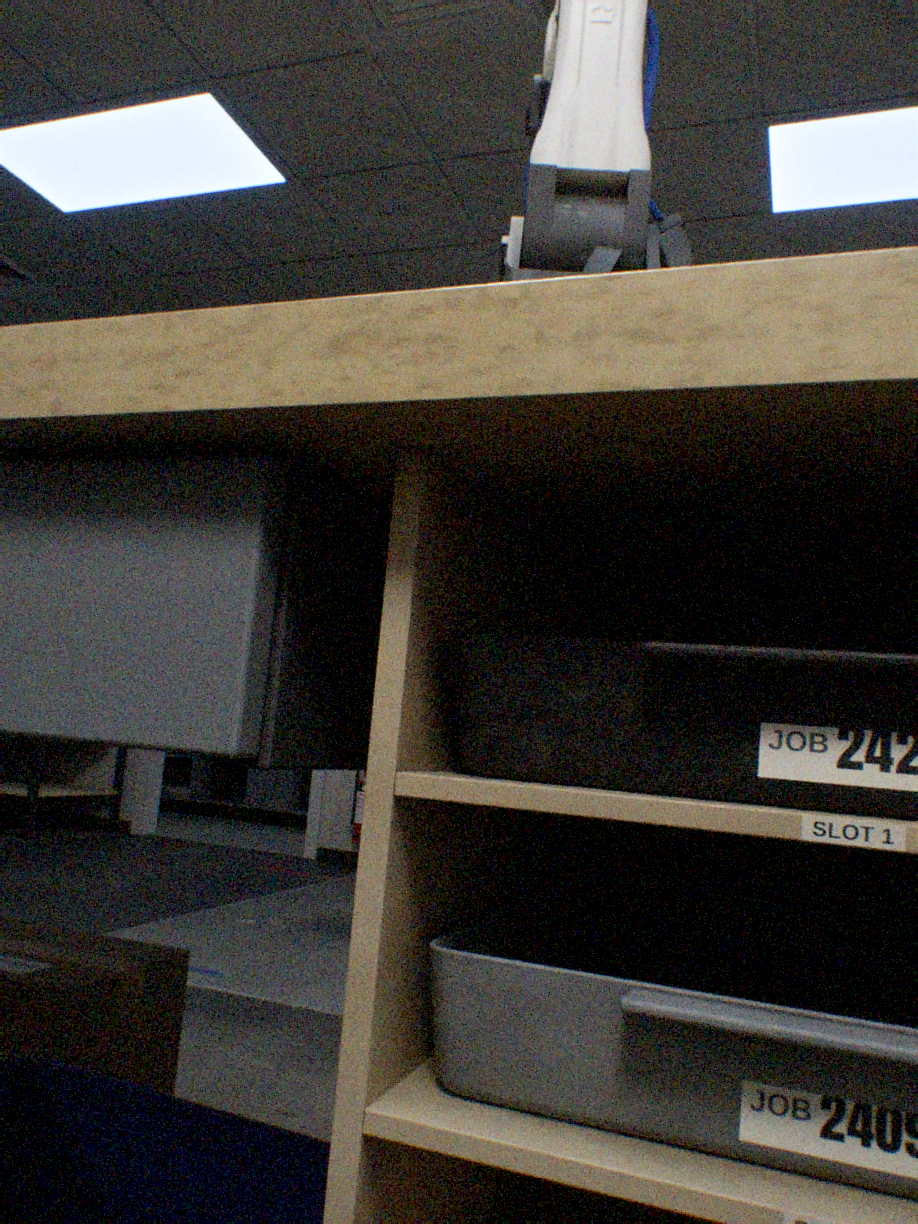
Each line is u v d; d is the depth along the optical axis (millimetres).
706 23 2838
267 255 4484
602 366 297
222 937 3091
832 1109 308
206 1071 1910
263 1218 784
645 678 342
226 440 381
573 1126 339
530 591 510
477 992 351
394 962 359
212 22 3010
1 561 410
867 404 286
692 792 338
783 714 326
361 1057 342
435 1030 362
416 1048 384
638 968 581
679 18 2828
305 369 334
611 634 724
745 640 750
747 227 3899
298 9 2923
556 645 354
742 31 2857
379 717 357
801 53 2926
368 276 4602
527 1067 344
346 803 5065
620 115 508
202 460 381
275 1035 2167
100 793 5348
